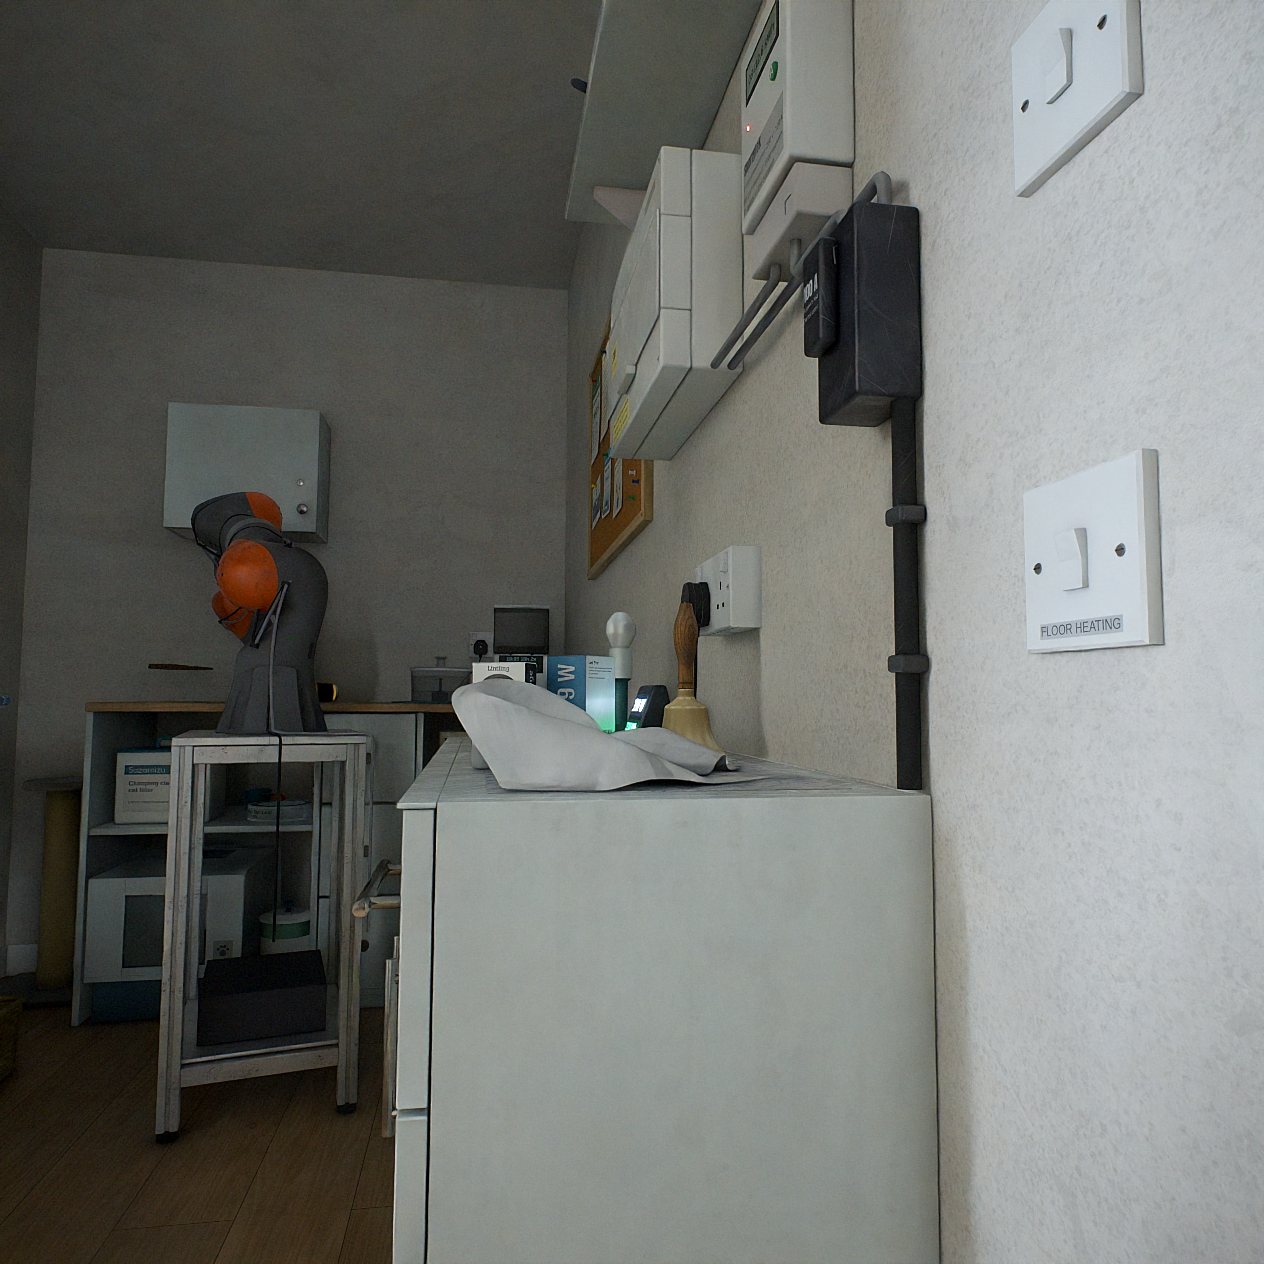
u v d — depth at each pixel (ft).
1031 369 1.586
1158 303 1.289
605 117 3.832
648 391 3.575
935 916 1.885
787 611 2.830
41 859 9.304
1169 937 1.248
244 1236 4.778
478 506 10.324
